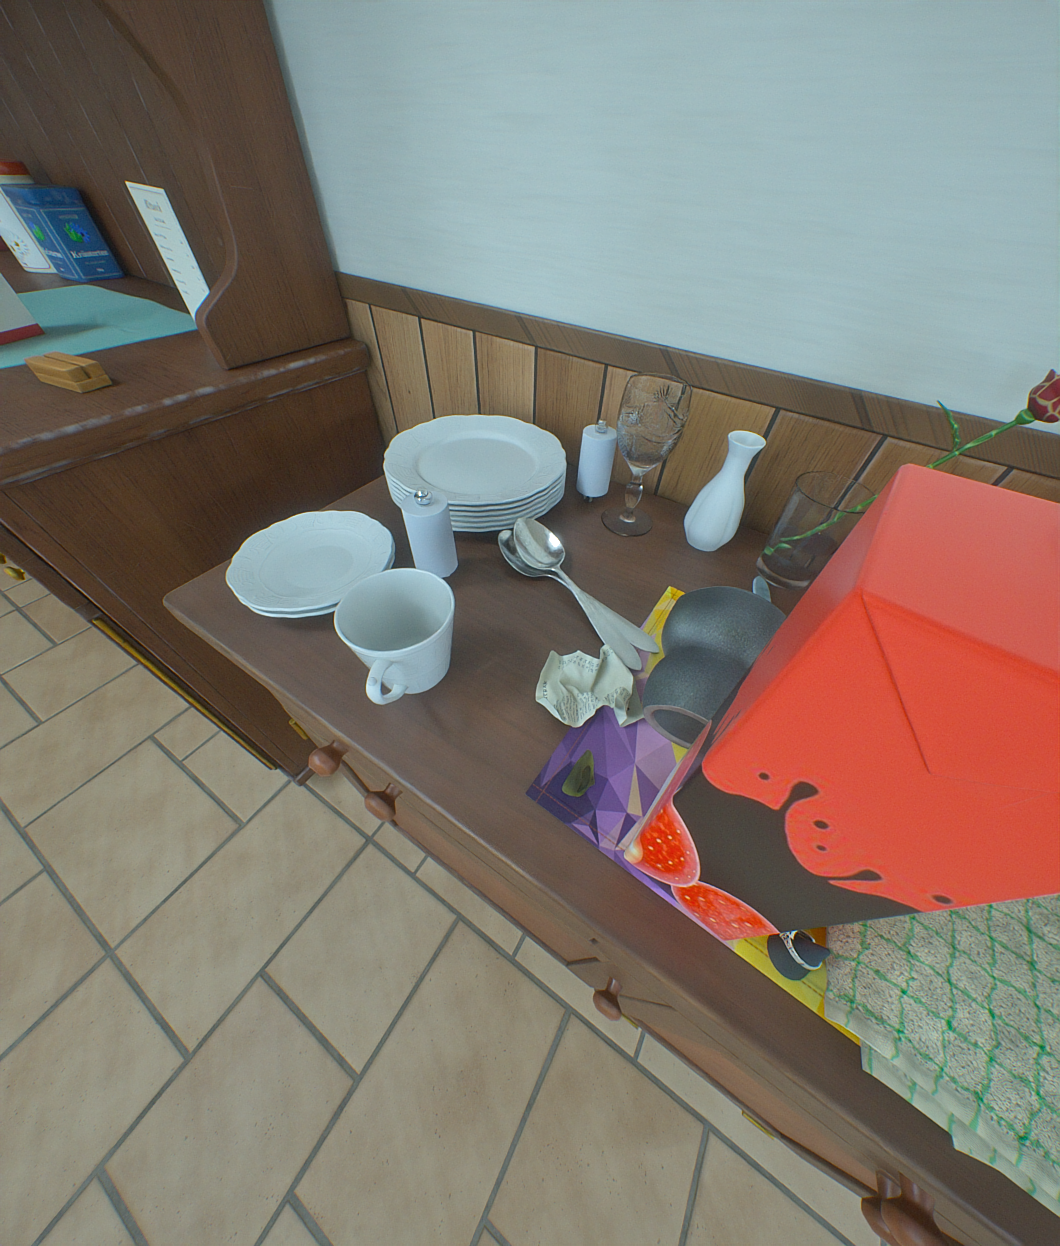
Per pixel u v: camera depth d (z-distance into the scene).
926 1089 0.173
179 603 0.364
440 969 0.821
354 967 0.816
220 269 0.681
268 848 0.945
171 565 0.551
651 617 0.382
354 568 0.384
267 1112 0.689
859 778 0.098
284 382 0.553
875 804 0.099
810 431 0.404
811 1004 0.208
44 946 0.812
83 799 0.993
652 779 0.280
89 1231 0.606
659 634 0.368
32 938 0.819
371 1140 0.675
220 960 0.813
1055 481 0.337
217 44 0.403
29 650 1.263
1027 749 0.070
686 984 0.212
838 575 0.097
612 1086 0.729
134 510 0.493
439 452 0.494
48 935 0.824
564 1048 0.758
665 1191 0.657
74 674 1.216
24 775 1.022
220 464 0.550
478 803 0.265
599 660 0.316
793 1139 0.579
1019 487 0.350
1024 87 0.245
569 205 0.398
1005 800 0.078
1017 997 0.190
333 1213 0.627
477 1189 0.649
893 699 0.081
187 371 0.514
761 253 0.349
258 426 0.570
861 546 0.091
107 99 0.585
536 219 0.420
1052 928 0.209
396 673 0.275
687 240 0.369
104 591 0.502
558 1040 0.765
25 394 0.447
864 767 0.095
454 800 0.266
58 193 0.711
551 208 0.408
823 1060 0.196
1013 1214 0.169
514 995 0.802
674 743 0.299
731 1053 0.338
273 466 0.610
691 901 0.217
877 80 0.269
